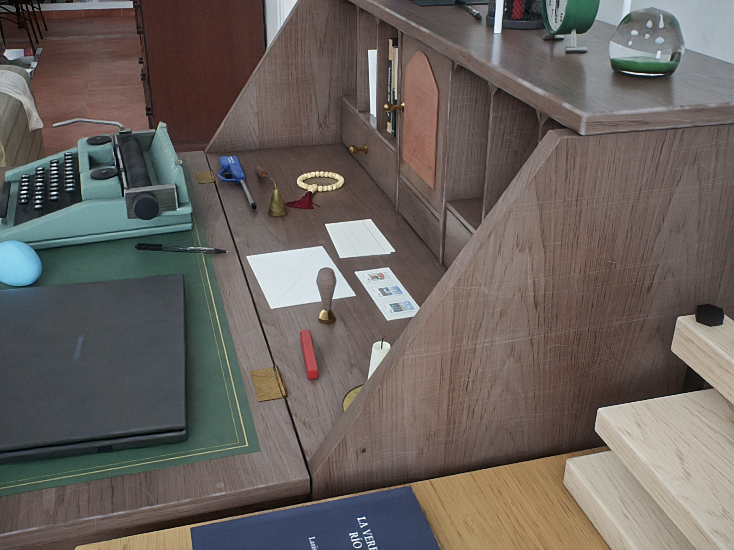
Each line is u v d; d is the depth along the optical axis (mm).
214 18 3682
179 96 3789
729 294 802
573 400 806
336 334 986
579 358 784
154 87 3741
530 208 694
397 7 1145
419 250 1203
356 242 1222
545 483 751
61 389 836
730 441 643
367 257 1180
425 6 1155
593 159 690
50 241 1189
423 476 795
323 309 1007
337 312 1034
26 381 849
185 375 864
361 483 777
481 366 755
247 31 3746
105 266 1148
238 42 3756
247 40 3764
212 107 3854
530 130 962
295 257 1175
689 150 713
